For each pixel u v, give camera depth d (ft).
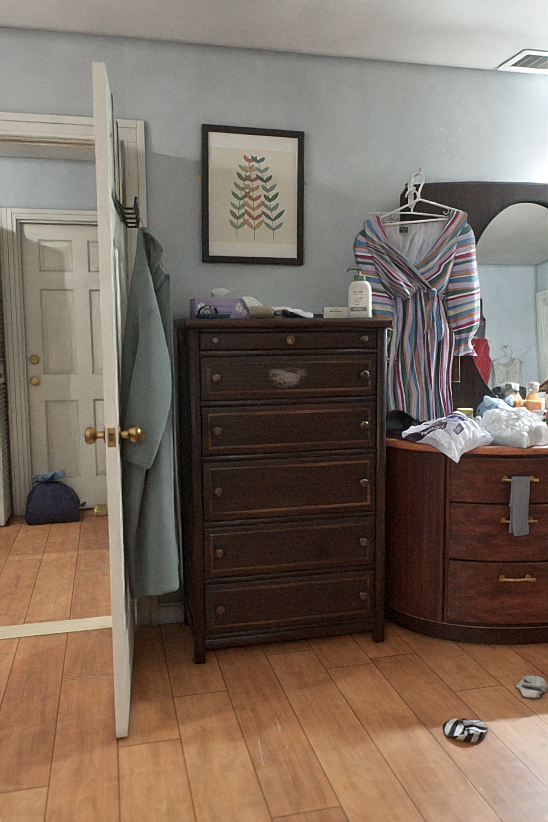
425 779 6.566
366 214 10.237
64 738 7.279
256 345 8.627
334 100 9.950
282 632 9.126
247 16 8.617
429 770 6.700
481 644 9.374
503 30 9.082
